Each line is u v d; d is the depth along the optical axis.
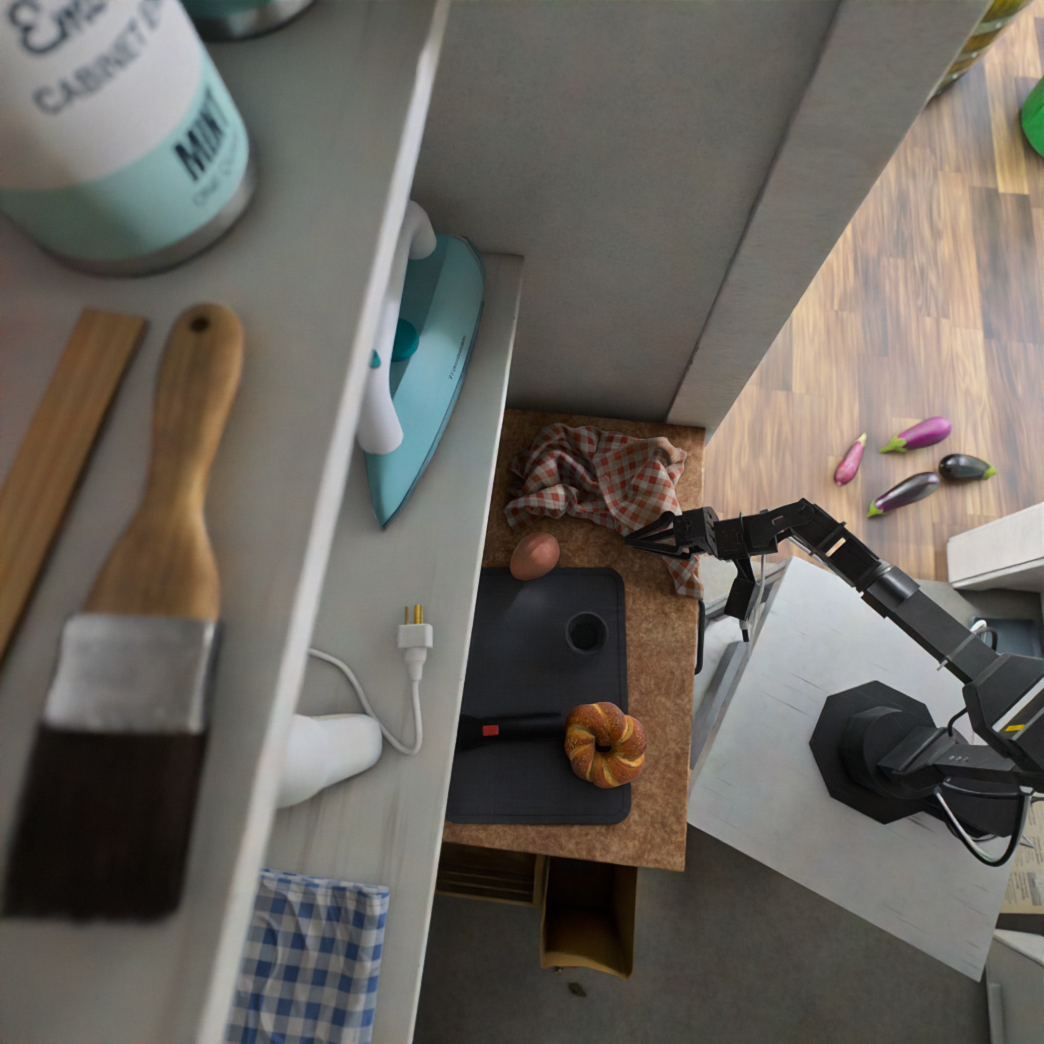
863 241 2.123
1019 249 2.108
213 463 0.240
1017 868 1.553
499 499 0.928
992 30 2.020
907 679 1.011
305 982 0.460
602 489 0.877
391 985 0.463
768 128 0.475
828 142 0.463
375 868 0.485
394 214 0.281
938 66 0.402
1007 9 1.953
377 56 0.299
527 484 0.871
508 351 0.614
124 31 0.196
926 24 0.379
